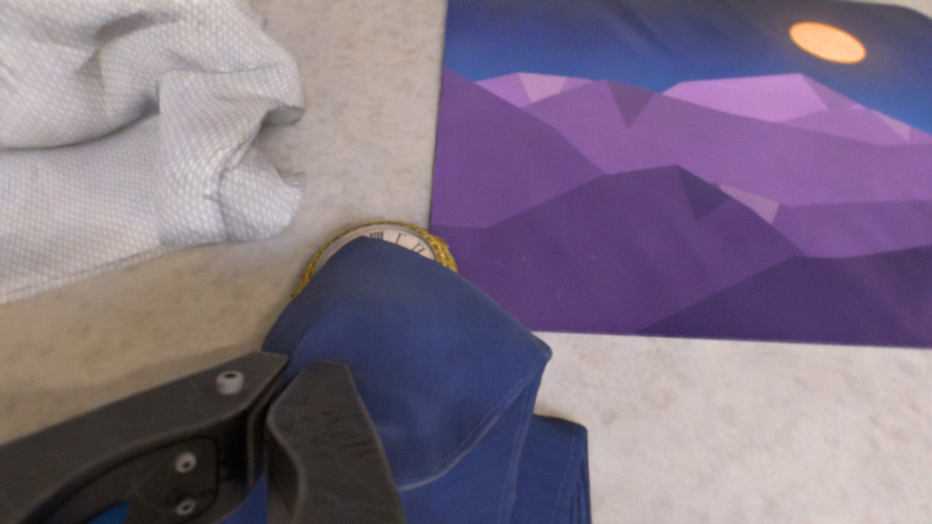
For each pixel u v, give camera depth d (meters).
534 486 0.142
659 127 0.250
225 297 0.177
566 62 0.280
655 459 0.154
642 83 0.273
